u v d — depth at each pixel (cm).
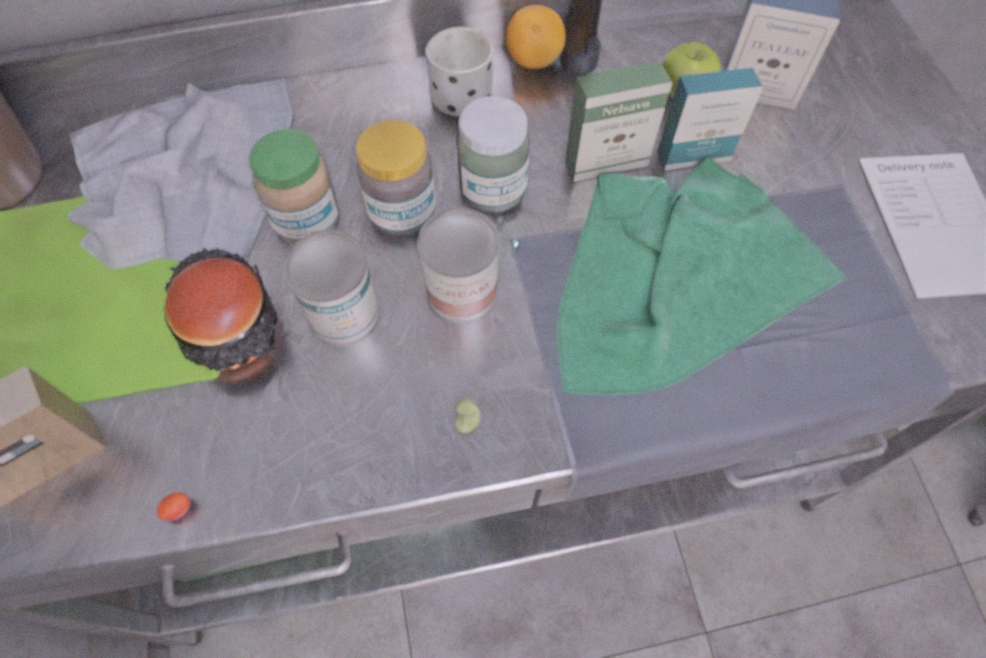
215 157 88.0
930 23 115.1
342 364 75.6
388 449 71.2
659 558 148.2
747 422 72.3
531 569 147.1
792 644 140.0
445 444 71.5
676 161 86.9
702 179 86.4
